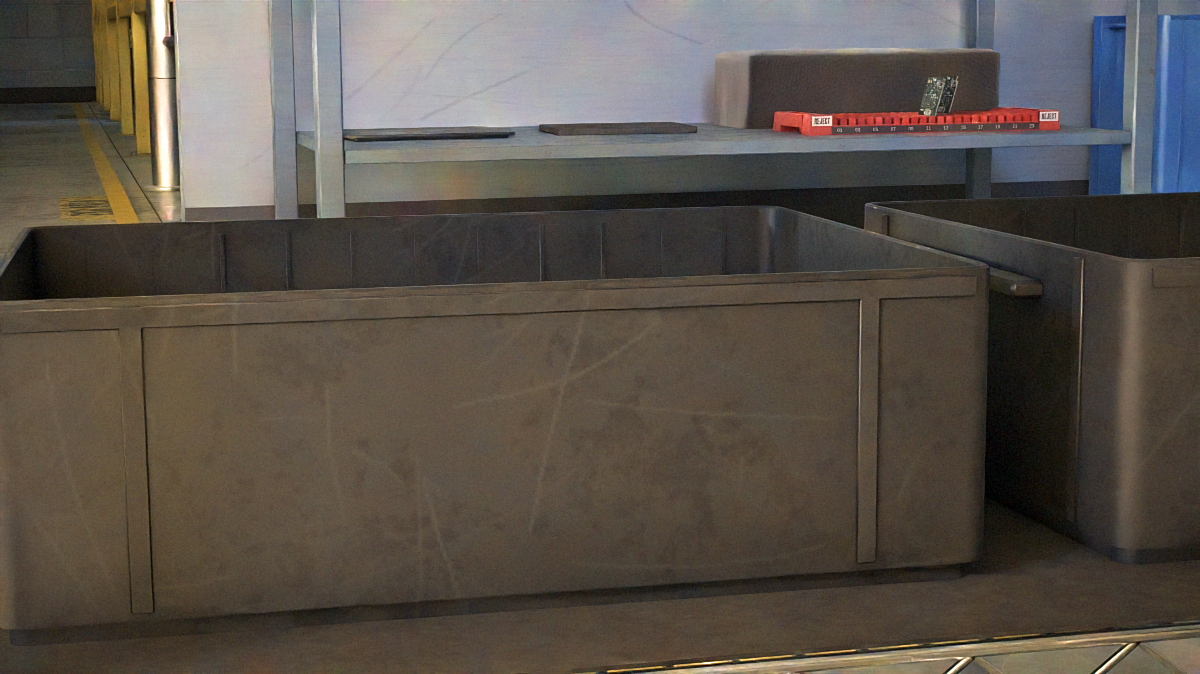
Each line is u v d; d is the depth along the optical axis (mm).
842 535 752
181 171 3649
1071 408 811
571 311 715
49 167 6250
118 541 692
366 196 3702
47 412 680
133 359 683
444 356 708
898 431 751
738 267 1017
